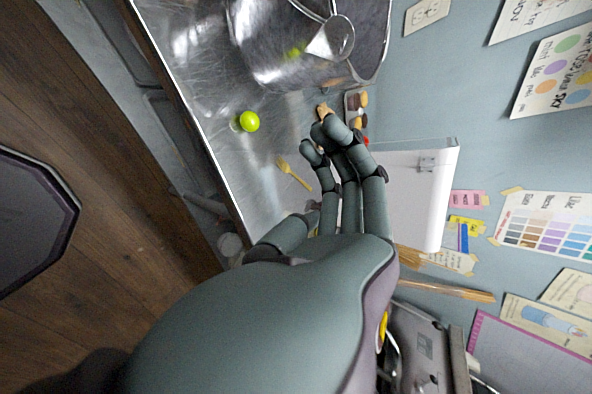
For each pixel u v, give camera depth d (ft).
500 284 2.899
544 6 1.702
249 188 1.169
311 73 0.876
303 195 1.691
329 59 0.714
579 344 2.751
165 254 3.377
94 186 2.642
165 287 3.461
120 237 2.897
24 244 1.872
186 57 0.825
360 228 0.364
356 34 1.132
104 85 1.989
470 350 3.865
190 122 0.870
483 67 1.975
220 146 0.981
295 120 1.466
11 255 1.843
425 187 1.419
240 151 1.084
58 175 2.244
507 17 1.792
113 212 2.803
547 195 2.162
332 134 0.367
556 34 1.728
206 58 0.888
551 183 2.107
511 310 2.998
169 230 3.370
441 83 2.185
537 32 1.762
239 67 1.025
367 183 0.381
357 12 1.100
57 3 1.805
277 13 0.729
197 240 3.788
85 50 1.902
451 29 1.987
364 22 1.099
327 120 0.354
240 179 1.106
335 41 0.638
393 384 3.285
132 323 3.188
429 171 1.360
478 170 2.360
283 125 1.359
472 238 2.788
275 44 0.828
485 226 2.613
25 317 2.463
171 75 0.789
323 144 0.424
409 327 3.697
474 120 2.172
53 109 2.375
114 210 2.808
